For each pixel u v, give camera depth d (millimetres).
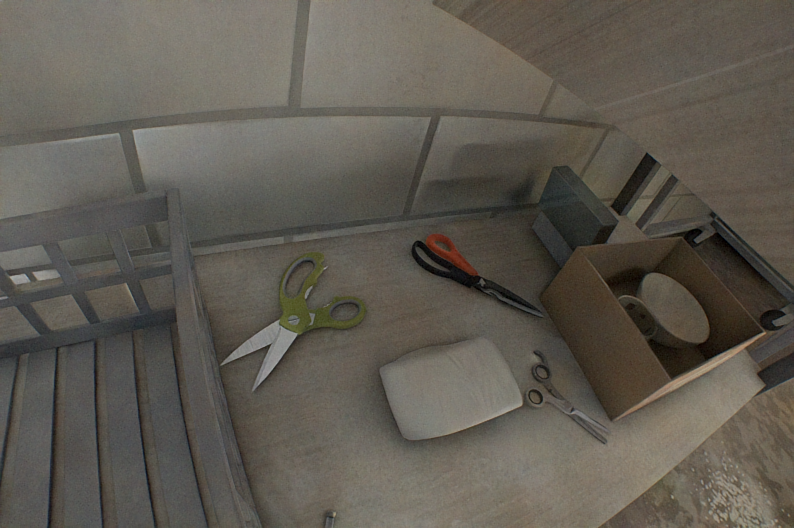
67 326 405
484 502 377
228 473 189
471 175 643
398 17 397
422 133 541
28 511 271
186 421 373
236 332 459
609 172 791
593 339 497
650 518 566
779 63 130
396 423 423
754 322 497
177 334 438
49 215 268
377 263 583
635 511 573
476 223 698
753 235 152
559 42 239
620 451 441
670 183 832
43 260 440
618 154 752
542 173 708
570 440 443
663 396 513
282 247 567
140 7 292
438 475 390
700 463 655
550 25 241
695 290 593
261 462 364
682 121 175
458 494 379
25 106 306
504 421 448
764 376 572
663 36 172
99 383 373
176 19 314
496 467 406
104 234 457
